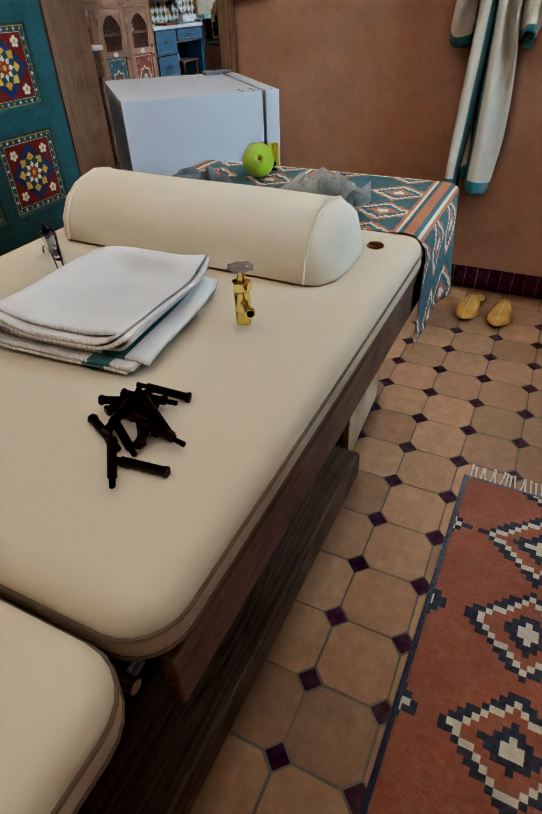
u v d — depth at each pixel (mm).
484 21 1766
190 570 447
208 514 484
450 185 1237
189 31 6100
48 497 502
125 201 948
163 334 691
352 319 760
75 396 627
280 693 1056
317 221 815
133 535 464
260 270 858
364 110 2207
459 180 2136
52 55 2723
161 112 1501
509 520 1372
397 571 1269
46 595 439
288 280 843
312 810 905
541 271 2264
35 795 325
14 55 2505
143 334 692
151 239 932
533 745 967
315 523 1260
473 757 955
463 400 1781
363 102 2192
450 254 1259
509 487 1465
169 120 1519
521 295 2355
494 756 955
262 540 591
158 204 923
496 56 1785
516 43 1794
